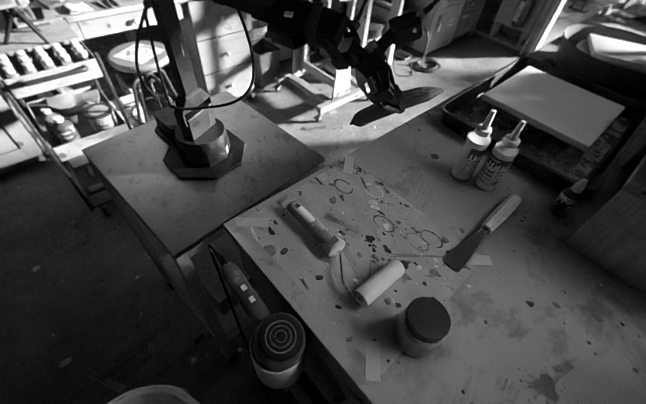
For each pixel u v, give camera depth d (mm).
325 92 2670
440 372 533
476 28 3718
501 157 739
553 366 552
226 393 1235
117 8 1616
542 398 519
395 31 530
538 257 697
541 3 3116
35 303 1401
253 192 835
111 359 1282
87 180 1736
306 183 789
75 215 1710
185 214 774
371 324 576
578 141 848
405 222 732
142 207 778
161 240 723
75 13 1535
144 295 1459
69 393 1199
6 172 1861
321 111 2316
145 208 777
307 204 746
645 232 603
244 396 1233
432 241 703
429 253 683
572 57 1219
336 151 2198
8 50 1226
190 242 725
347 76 2333
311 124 2374
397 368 532
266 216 715
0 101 1622
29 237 1606
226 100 1093
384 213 745
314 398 1246
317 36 529
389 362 537
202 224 759
